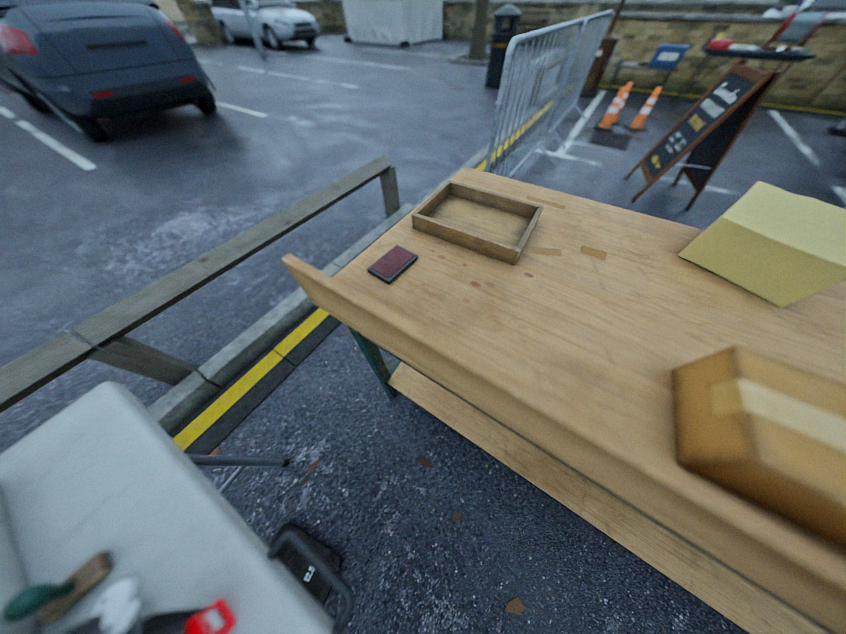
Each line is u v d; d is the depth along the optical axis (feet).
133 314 3.007
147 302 3.091
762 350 1.352
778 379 0.923
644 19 13.755
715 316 1.495
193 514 1.174
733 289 1.631
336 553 2.731
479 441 2.724
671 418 1.137
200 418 3.519
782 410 0.854
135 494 1.222
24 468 1.291
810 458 0.766
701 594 2.026
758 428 0.820
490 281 1.682
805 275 1.400
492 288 1.642
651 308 1.534
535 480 2.504
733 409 0.902
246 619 0.976
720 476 0.924
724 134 6.029
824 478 0.735
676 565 2.129
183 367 3.768
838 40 11.346
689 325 1.455
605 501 2.399
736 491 0.940
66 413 1.460
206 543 1.112
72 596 0.977
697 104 6.484
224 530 1.141
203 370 3.790
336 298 1.251
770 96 13.290
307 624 0.971
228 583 1.036
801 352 1.344
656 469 0.722
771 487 0.818
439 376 1.218
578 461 0.982
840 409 0.856
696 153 7.052
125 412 1.465
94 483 1.250
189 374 3.865
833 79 11.972
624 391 1.215
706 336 1.408
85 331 2.770
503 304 1.557
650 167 7.286
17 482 1.254
